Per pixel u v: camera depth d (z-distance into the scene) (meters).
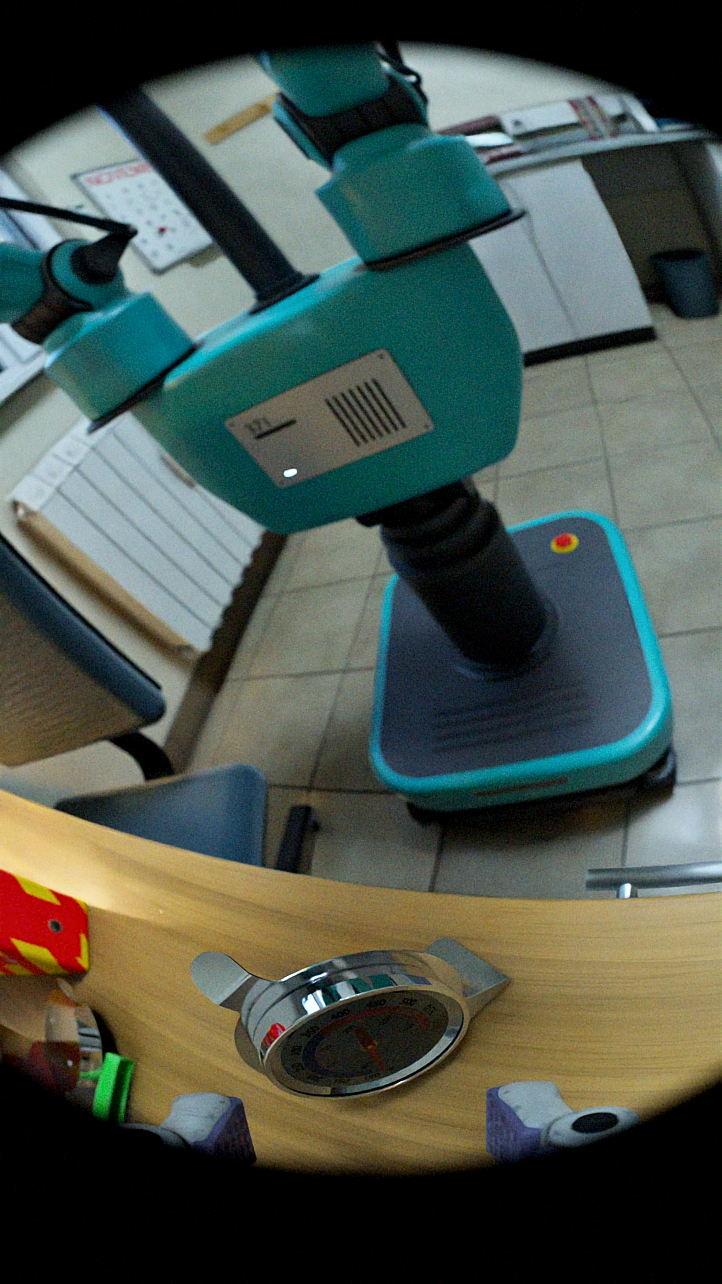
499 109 1.334
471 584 0.711
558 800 0.798
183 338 0.508
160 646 1.424
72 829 0.314
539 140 1.424
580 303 1.658
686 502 1.183
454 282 0.405
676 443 1.326
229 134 1.566
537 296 1.682
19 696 0.583
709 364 1.482
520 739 0.758
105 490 1.189
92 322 0.434
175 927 0.227
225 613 1.646
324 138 0.290
